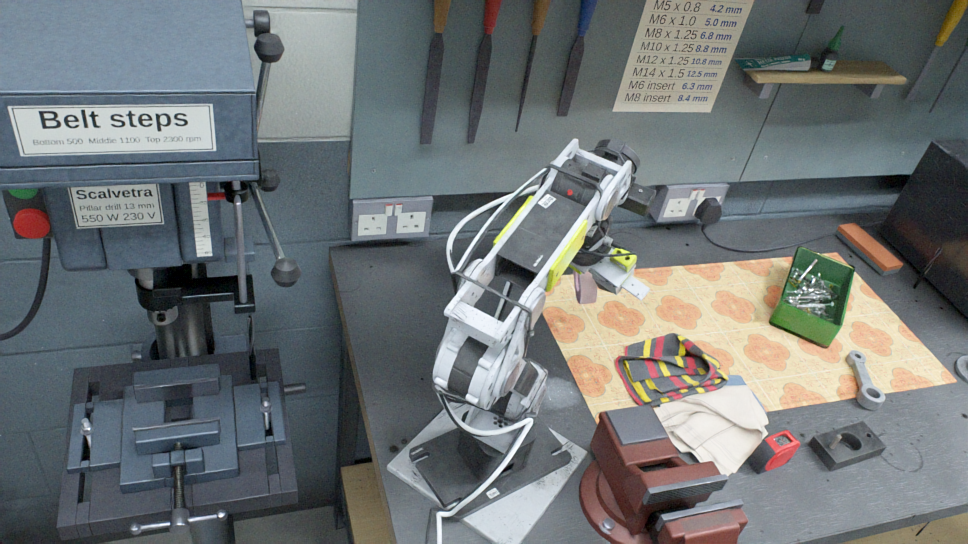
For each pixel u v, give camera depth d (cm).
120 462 96.4
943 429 134.4
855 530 115.7
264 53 79.5
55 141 62.2
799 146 162.2
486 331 75.5
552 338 136.7
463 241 153.7
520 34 126.4
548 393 126.7
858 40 147.7
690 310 148.2
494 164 142.4
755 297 154.3
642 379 130.1
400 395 121.7
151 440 96.3
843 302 149.9
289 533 198.1
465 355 80.0
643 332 141.3
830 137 163.1
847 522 116.3
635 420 110.9
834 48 140.8
